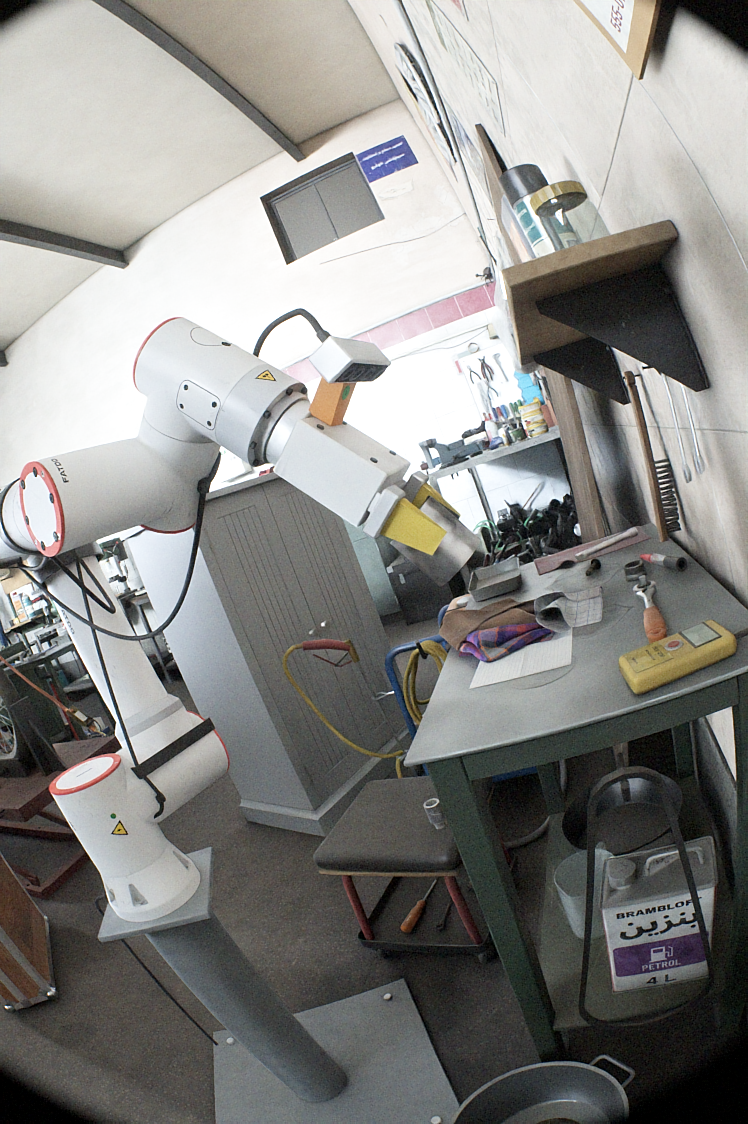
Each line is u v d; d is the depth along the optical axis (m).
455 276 4.068
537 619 0.718
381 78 3.416
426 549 0.409
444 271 4.084
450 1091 0.650
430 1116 0.597
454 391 4.267
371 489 0.409
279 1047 0.670
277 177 4.271
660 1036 0.591
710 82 0.185
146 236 4.757
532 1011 0.597
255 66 2.861
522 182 0.602
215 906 1.538
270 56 2.792
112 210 4.053
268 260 4.473
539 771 1.183
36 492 0.407
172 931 0.633
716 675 0.437
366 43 2.895
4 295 4.461
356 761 2.034
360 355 0.396
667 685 0.466
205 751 0.763
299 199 4.417
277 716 1.814
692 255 0.370
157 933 0.630
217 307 4.701
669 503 0.797
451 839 0.971
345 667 2.103
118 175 3.580
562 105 0.463
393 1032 0.857
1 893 1.278
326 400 0.424
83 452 0.430
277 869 1.679
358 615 2.223
